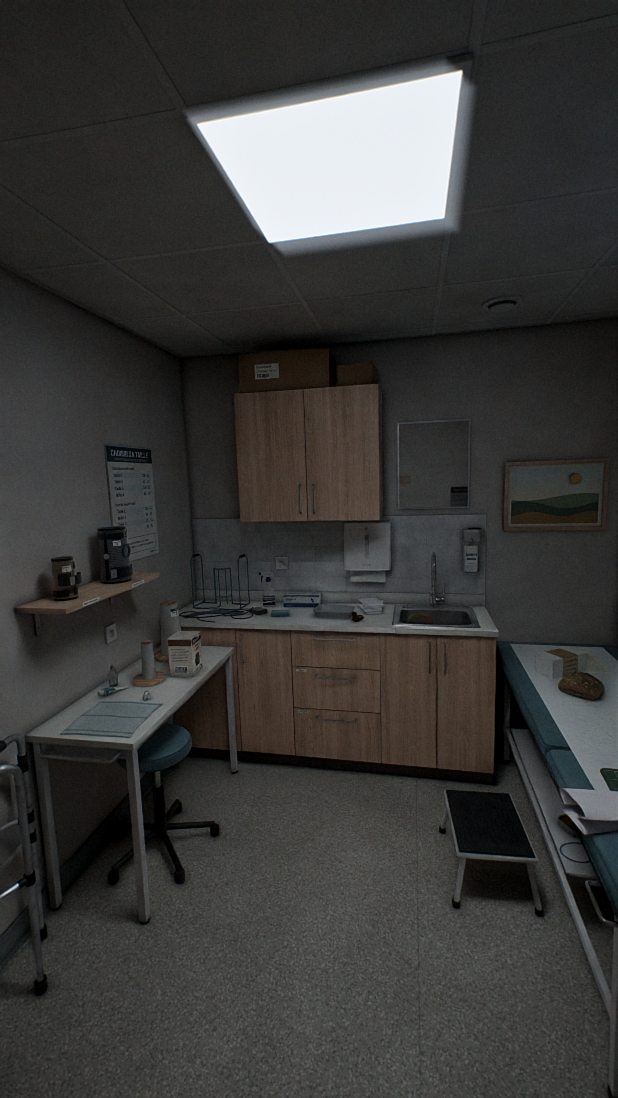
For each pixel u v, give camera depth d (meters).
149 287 2.036
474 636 2.568
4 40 0.918
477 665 2.587
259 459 2.845
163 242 1.664
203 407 3.198
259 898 2.042
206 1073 1.464
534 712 2.078
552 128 1.187
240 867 2.206
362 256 1.812
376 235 1.661
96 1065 1.496
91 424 2.302
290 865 2.207
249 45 0.935
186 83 1.017
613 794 1.504
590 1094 1.396
